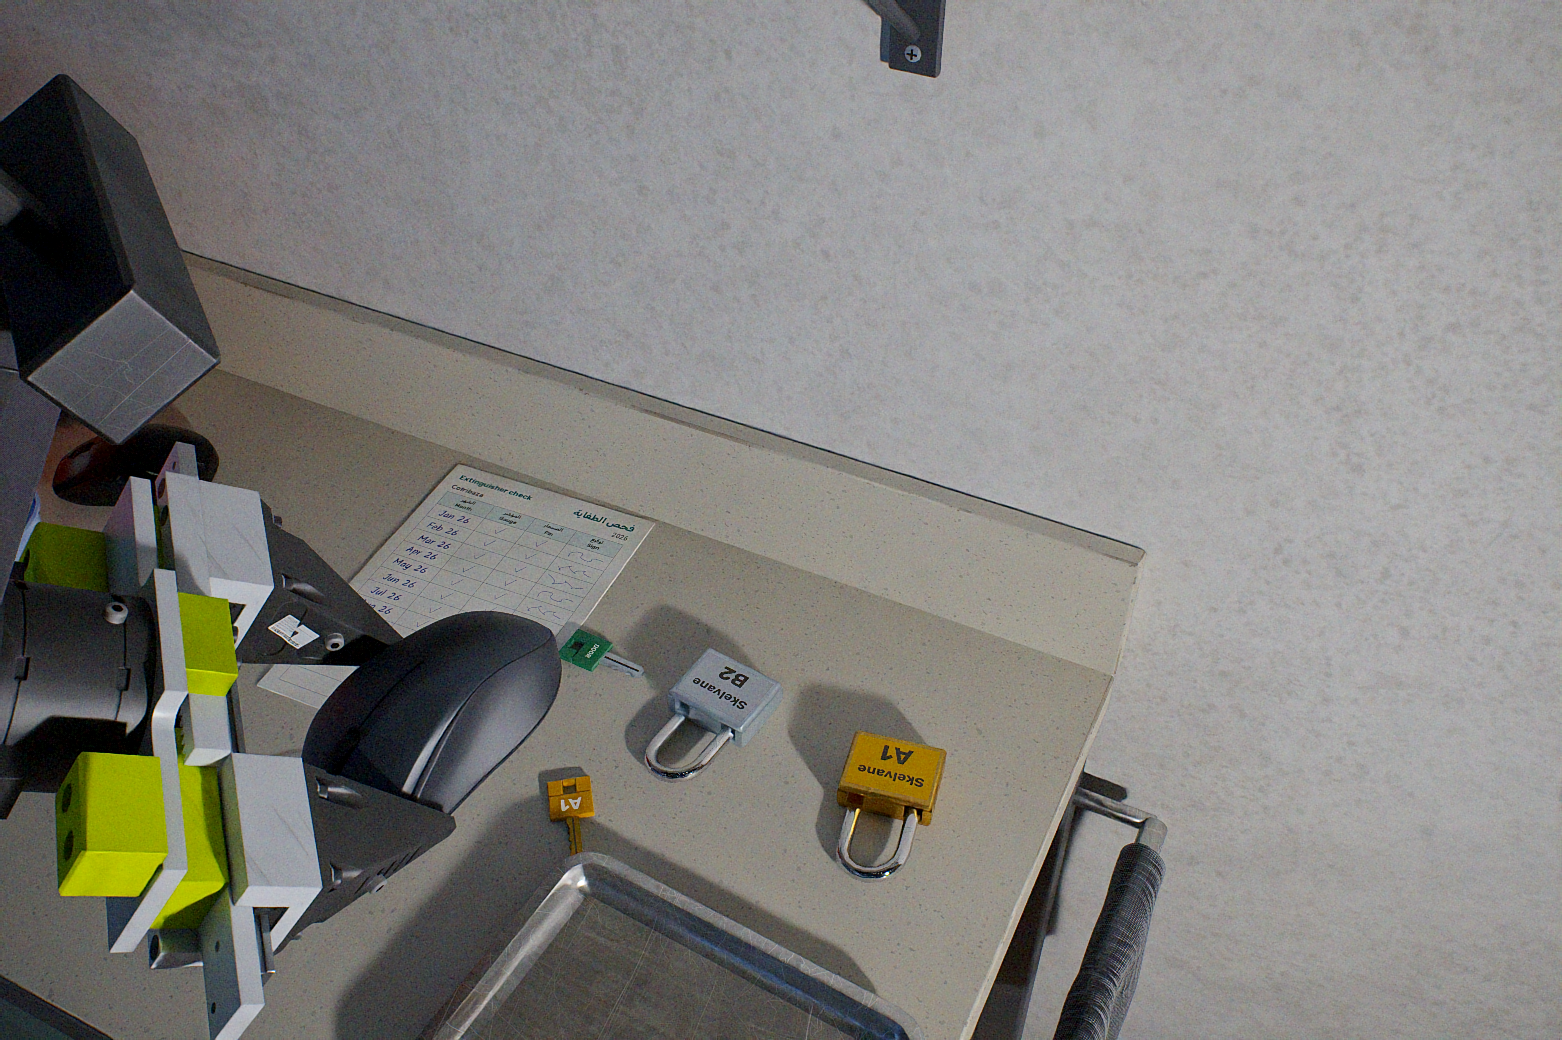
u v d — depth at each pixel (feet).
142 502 1.417
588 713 2.586
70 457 3.016
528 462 3.035
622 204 2.526
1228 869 2.918
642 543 2.916
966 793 2.452
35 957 2.229
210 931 1.226
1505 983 2.758
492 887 2.318
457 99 2.546
